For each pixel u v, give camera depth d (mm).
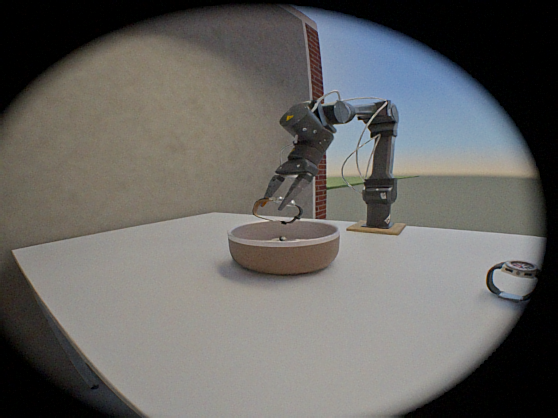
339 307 308
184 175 1160
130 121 924
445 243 548
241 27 1269
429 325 251
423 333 238
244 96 1387
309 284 381
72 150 788
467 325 240
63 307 326
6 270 676
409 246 544
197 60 1100
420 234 643
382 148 667
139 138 966
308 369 204
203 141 1216
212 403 169
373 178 695
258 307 319
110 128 872
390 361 203
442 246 528
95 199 875
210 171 1278
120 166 928
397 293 333
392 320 269
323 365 207
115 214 940
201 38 1086
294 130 413
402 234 654
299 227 567
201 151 1216
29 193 709
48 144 726
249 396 176
